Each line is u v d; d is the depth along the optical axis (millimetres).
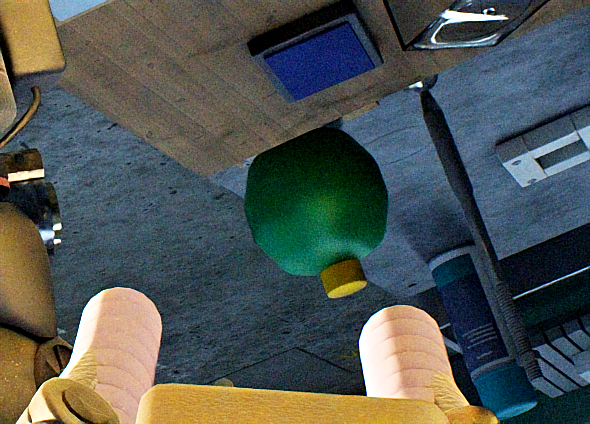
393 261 2053
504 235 2087
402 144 1689
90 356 275
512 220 2038
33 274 603
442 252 2075
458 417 248
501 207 1977
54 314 606
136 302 295
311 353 6150
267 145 1385
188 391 178
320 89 1269
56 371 595
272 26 1183
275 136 1372
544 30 1523
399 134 1661
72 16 1081
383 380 274
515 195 1950
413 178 1793
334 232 1440
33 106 652
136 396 267
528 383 2013
